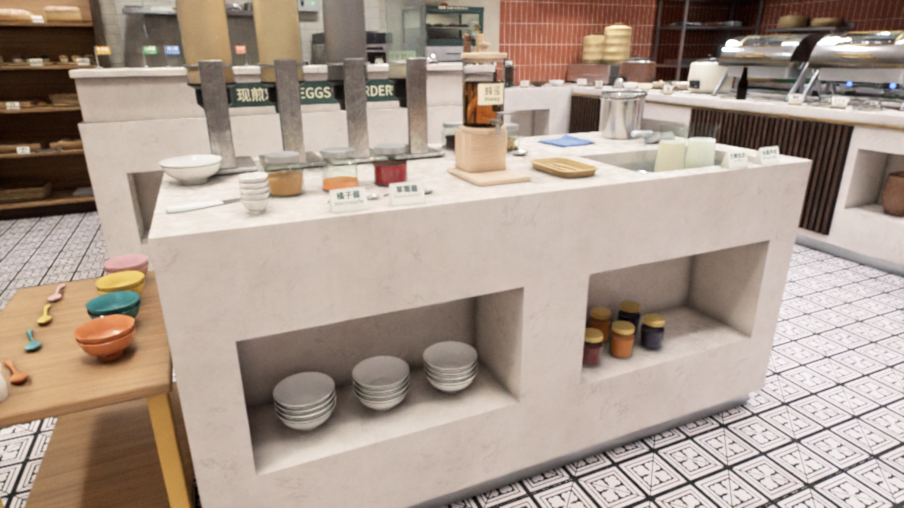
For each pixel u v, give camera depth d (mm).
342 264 1179
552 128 5619
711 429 1864
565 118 5645
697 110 4176
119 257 1647
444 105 3227
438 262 1272
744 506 1548
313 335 1508
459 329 1697
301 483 1306
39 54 4354
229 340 1131
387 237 1202
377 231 1188
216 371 1140
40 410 1065
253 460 1237
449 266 1287
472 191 1335
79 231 3994
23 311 1463
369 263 1203
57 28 4350
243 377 1464
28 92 4399
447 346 1611
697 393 1815
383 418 1446
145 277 1681
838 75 3523
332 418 1447
